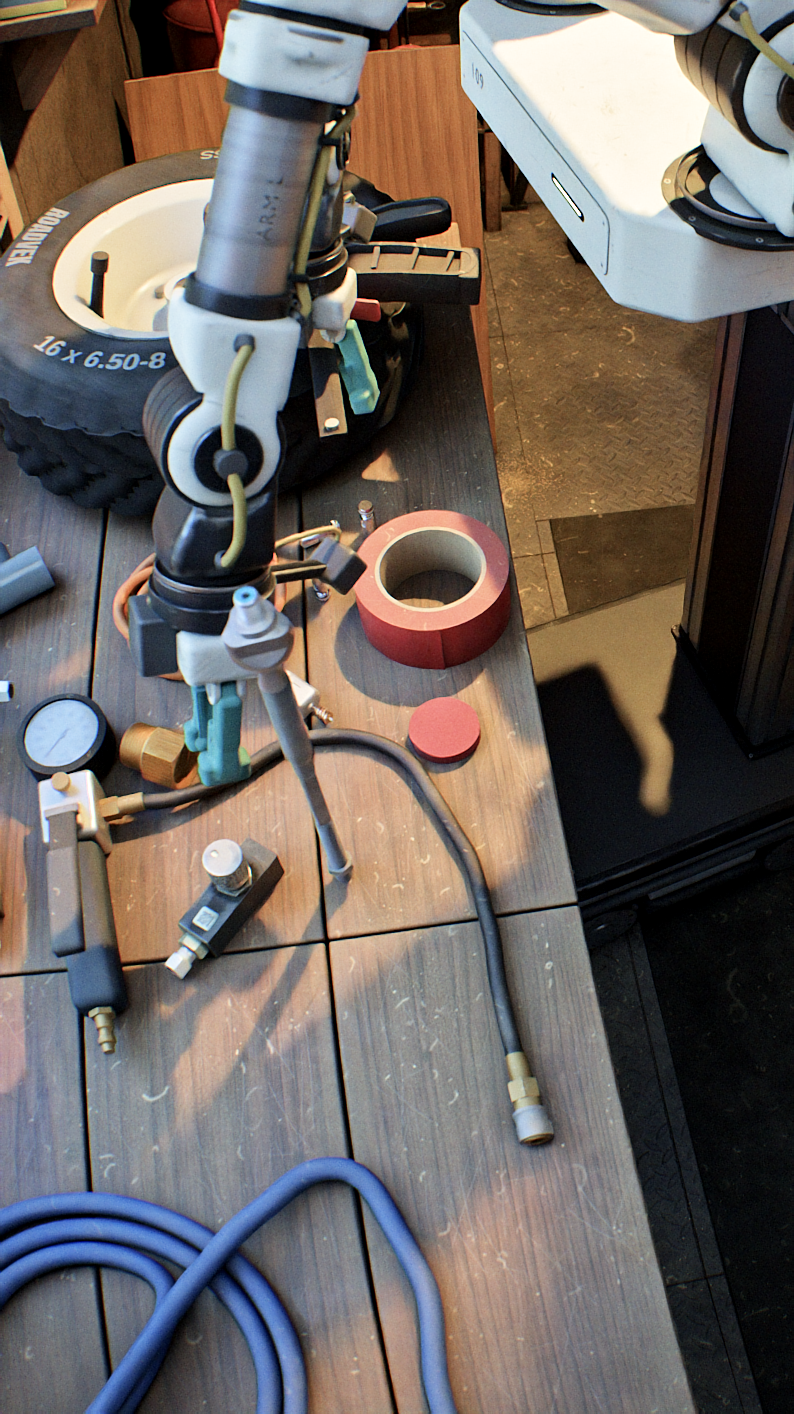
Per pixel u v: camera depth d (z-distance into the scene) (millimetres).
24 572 855
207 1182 633
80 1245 583
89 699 795
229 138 516
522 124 873
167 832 774
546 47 897
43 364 840
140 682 846
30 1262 568
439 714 848
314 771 662
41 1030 674
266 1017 705
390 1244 621
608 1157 677
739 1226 1438
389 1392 573
